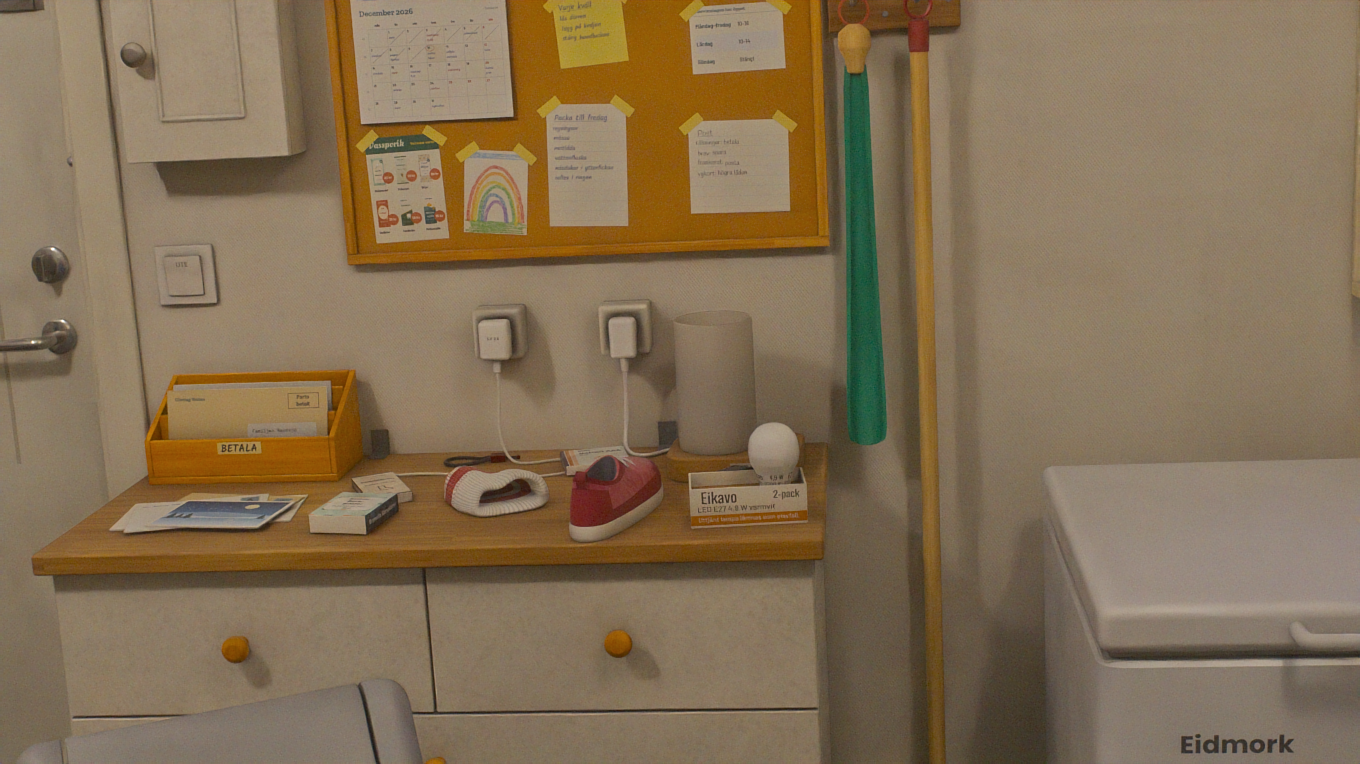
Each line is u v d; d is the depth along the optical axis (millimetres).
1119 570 1824
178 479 2306
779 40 2237
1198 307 2265
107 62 2342
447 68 2278
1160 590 1759
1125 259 2262
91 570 2027
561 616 2003
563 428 2381
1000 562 2358
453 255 2329
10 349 2487
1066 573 2007
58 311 2537
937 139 2255
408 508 2139
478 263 2347
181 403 2324
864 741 2428
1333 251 2234
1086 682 1836
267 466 2288
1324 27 2181
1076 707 1934
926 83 2184
